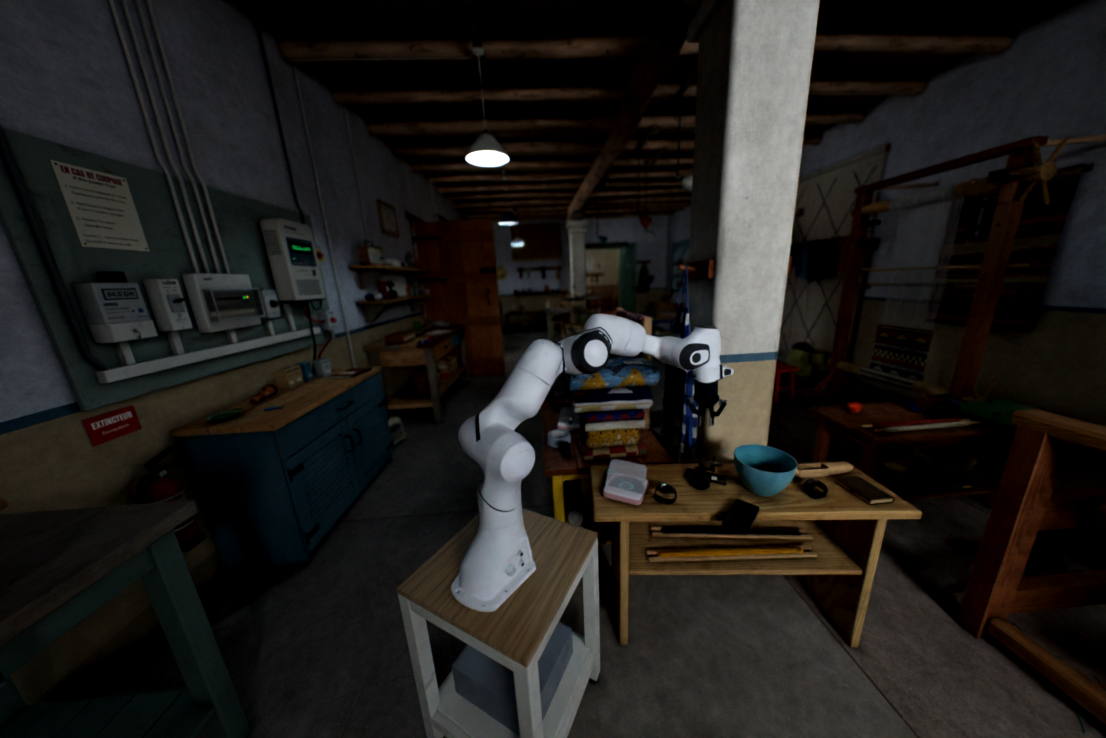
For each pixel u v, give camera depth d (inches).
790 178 48.62
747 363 55.14
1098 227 84.58
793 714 39.66
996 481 69.99
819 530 50.53
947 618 49.57
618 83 115.29
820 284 166.66
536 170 201.50
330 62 97.60
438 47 88.85
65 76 46.14
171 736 33.96
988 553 44.83
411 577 34.16
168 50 59.64
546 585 32.57
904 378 106.29
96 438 47.05
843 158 152.56
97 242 47.84
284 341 81.61
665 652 46.79
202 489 59.85
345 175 113.92
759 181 48.45
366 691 43.88
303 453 64.08
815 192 166.78
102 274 47.03
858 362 151.07
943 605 51.47
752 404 57.00
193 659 34.75
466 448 32.65
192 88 63.52
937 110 116.45
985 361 107.65
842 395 132.92
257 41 79.68
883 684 42.11
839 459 91.84
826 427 75.44
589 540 37.93
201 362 61.49
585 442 59.31
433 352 123.89
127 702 37.06
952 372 116.52
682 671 44.46
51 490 42.63
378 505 81.31
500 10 82.05
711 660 45.57
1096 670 42.54
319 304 95.37
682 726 39.05
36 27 43.65
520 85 113.44
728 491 45.41
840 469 47.61
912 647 46.03
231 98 71.76
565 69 106.11
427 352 121.28
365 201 126.41
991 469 84.51
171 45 60.21
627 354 38.39
